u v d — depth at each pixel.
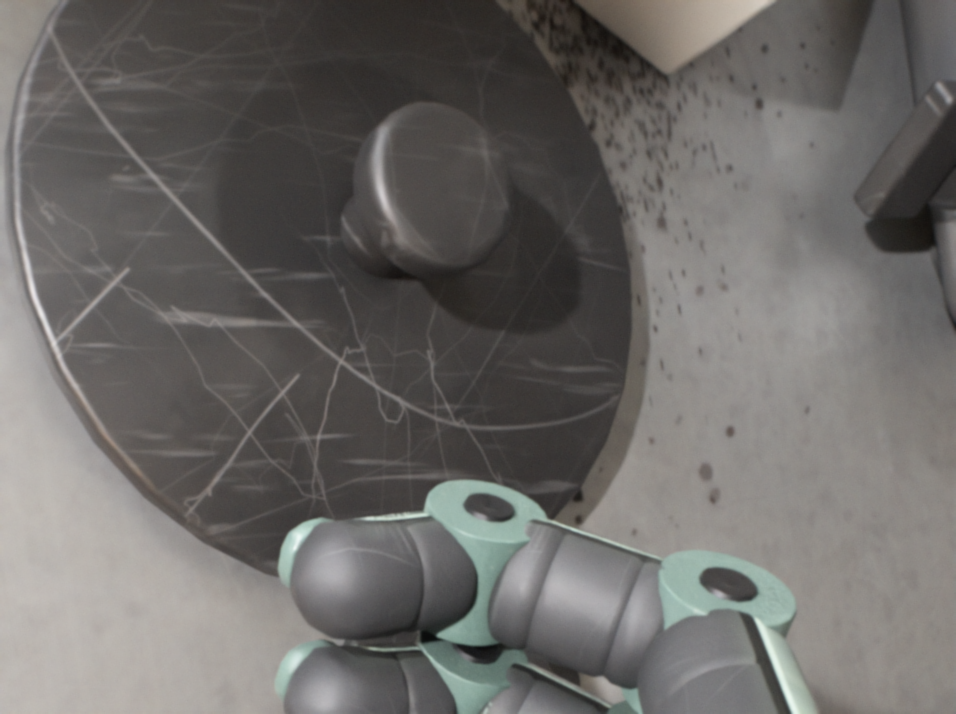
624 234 0.315
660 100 0.324
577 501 0.303
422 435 0.267
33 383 0.249
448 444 0.270
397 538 0.138
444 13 0.282
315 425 0.257
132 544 0.255
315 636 0.270
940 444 0.356
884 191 0.324
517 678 0.148
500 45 0.289
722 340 0.326
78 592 0.250
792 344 0.336
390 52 0.271
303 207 0.258
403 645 0.149
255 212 0.253
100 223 0.244
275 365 0.253
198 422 0.249
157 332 0.246
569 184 0.293
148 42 0.251
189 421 0.248
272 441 0.254
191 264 0.248
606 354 0.295
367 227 0.243
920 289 0.358
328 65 0.264
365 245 0.257
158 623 0.256
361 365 0.261
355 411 0.260
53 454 0.250
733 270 0.329
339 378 0.258
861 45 0.355
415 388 0.266
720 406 0.324
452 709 0.147
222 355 0.250
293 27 0.263
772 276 0.335
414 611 0.139
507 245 0.279
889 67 0.359
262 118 0.256
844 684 0.334
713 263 0.327
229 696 0.261
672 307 0.320
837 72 0.351
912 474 0.351
